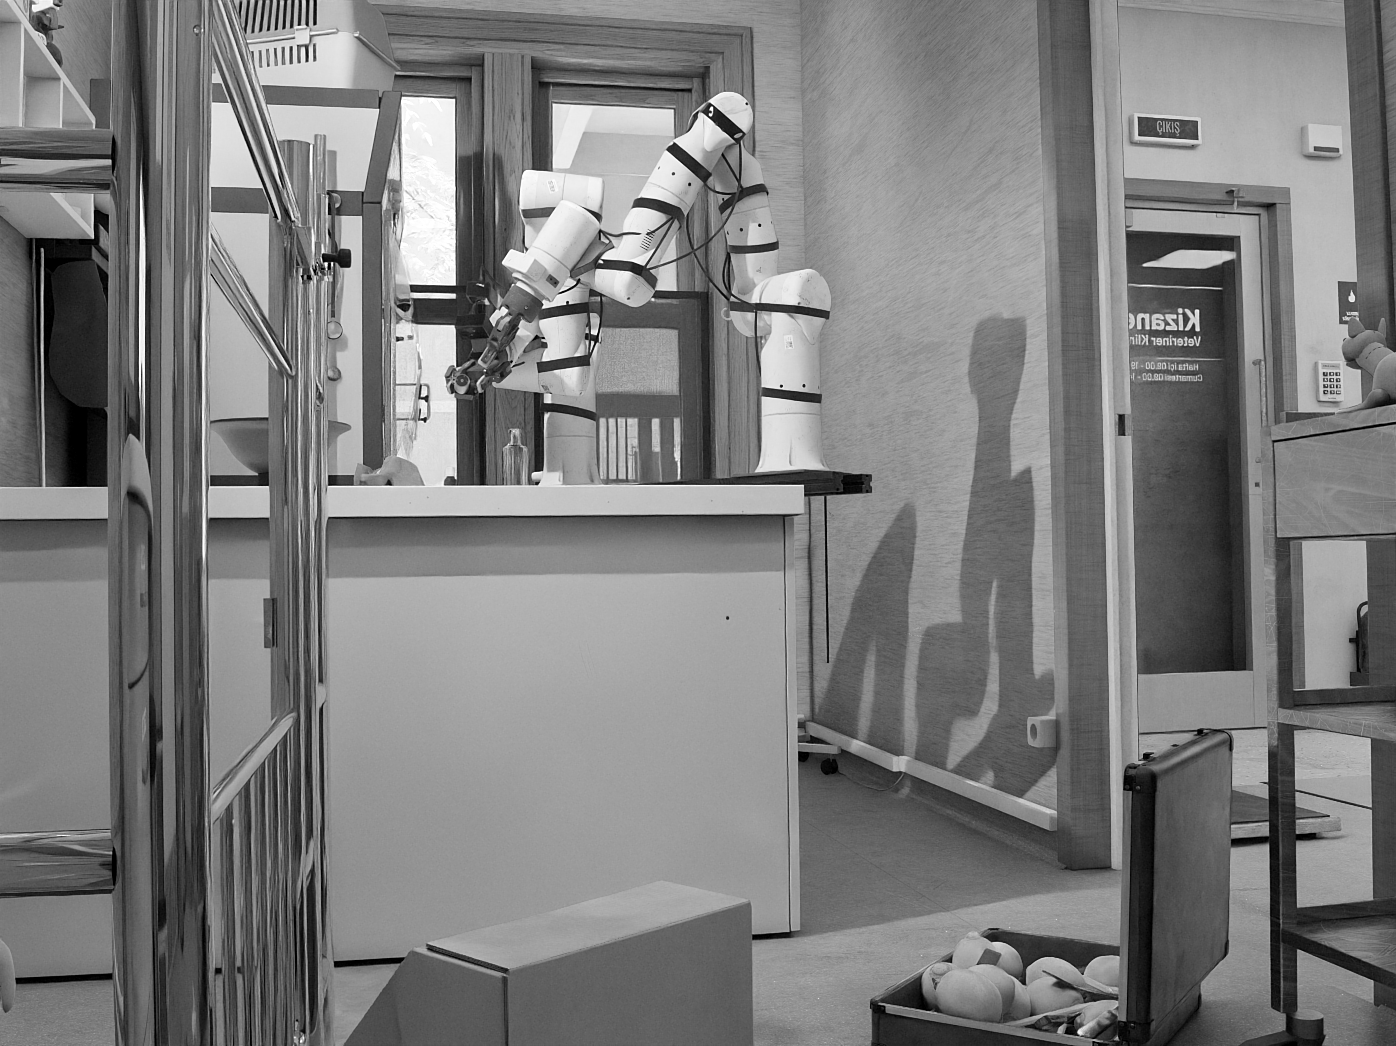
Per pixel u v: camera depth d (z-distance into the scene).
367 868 2.378
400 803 2.393
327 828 1.894
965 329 3.632
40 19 2.710
